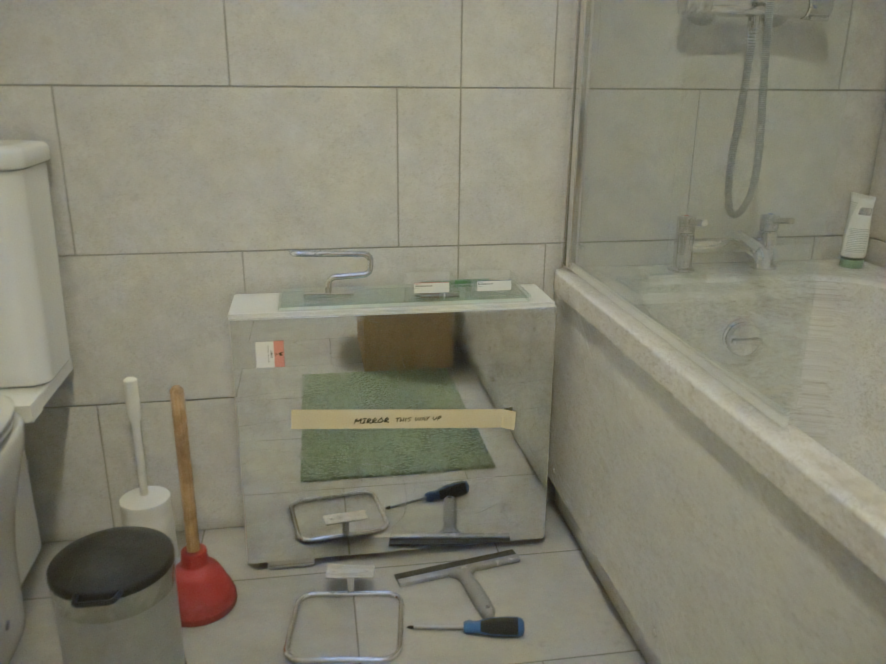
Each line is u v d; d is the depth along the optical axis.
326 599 1.452
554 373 1.647
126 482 1.606
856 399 1.544
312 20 1.392
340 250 1.529
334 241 1.522
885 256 1.636
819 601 0.790
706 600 1.027
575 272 1.544
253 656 1.309
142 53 1.364
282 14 1.381
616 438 1.316
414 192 1.517
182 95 1.396
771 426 0.886
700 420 1.022
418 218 1.534
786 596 0.847
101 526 1.627
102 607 1.089
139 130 1.402
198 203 1.458
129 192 1.432
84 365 1.517
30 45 1.333
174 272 1.490
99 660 1.117
